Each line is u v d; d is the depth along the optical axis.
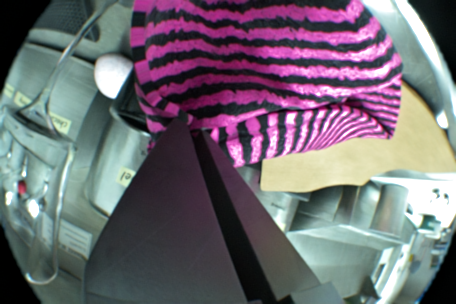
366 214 0.354
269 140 0.113
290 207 0.363
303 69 0.091
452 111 0.050
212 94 0.087
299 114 0.109
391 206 0.280
